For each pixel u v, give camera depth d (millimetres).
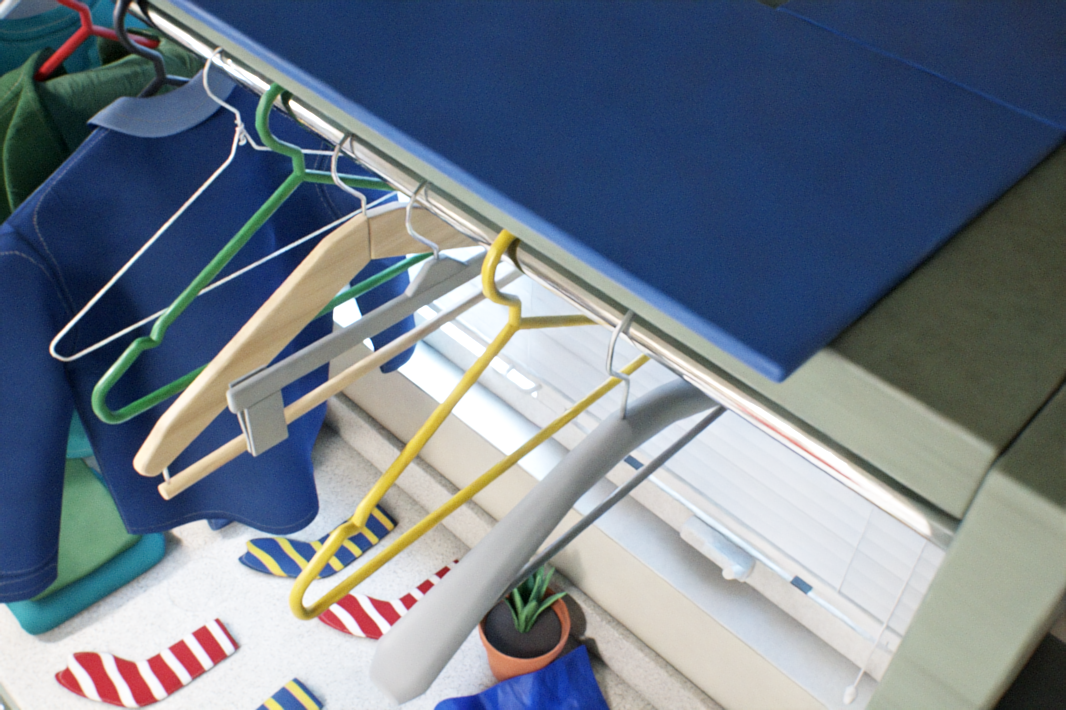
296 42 239
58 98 962
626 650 1445
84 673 1440
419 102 224
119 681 1434
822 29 261
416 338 926
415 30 247
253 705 1431
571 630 1532
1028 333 187
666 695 1426
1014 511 163
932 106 236
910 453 178
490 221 685
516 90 230
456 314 954
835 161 217
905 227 201
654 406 711
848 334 184
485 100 226
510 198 200
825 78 242
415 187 717
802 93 237
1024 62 254
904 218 203
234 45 273
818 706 1227
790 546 1170
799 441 569
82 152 911
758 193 207
